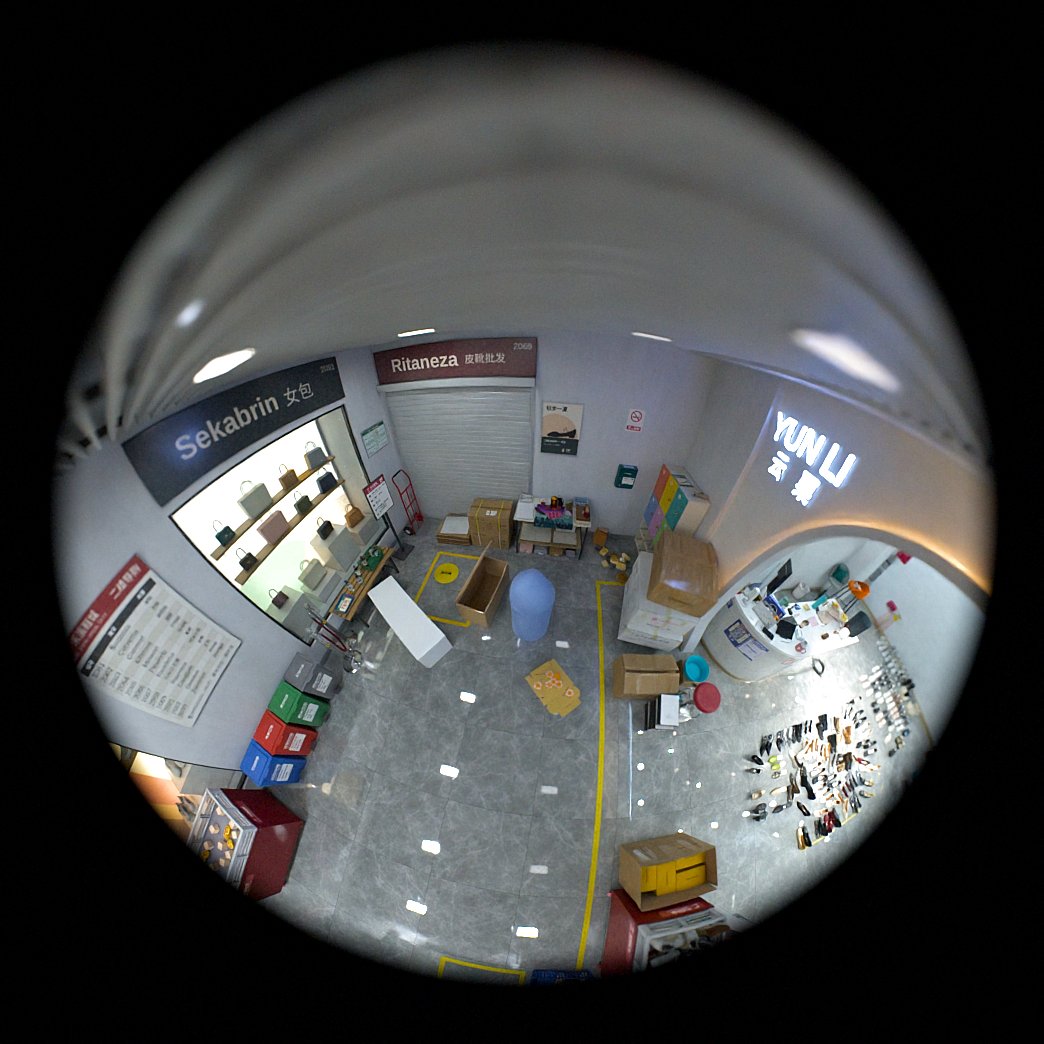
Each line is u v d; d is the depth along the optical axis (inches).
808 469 43.16
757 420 61.23
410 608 99.04
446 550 148.73
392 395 114.80
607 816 45.10
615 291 18.68
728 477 79.29
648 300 18.98
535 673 91.80
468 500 155.88
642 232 6.72
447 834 39.75
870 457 23.35
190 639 27.89
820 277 3.42
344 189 2.68
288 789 35.92
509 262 13.46
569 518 130.48
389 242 7.91
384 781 51.46
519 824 44.72
